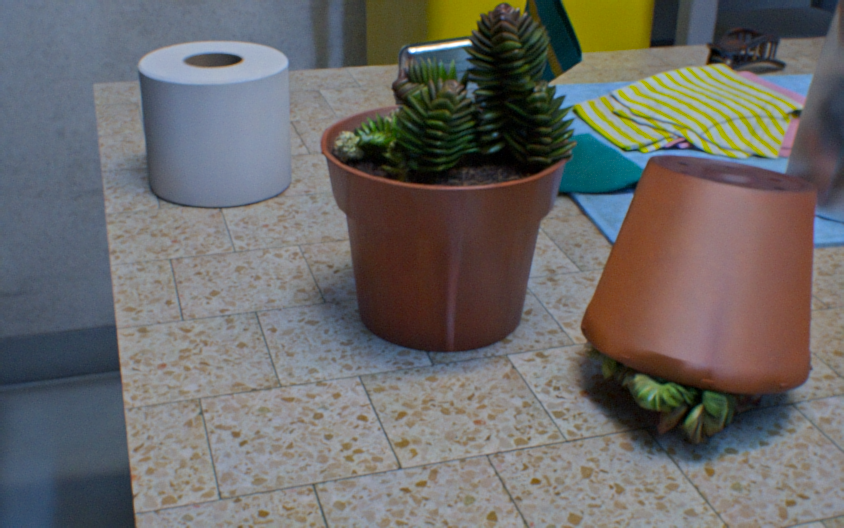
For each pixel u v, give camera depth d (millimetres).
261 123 766
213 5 1687
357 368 588
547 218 776
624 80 1091
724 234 506
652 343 520
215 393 563
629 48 1329
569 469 511
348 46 1777
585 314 570
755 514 484
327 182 829
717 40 1613
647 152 891
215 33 1707
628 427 543
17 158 1705
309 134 927
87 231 1789
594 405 560
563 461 516
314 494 490
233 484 496
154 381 572
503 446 526
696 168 552
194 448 520
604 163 834
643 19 1319
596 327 549
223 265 698
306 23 1741
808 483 505
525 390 572
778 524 478
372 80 1074
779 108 921
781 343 518
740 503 491
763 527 476
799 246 517
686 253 513
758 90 955
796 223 513
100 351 1884
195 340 611
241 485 495
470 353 605
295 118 964
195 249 718
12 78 1650
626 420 548
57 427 1754
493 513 481
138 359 592
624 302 534
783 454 525
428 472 507
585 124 952
